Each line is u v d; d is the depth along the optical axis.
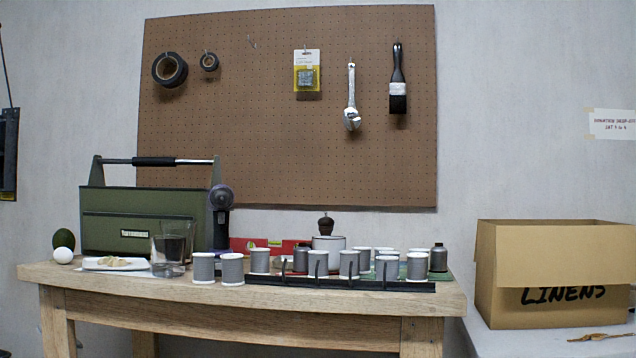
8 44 1.890
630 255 1.100
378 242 1.621
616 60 1.500
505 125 1.563
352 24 1.625
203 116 1.700
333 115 1.628
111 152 1.784
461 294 1.012
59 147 1.825
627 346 0.942
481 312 1.327
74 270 1.156
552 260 1.134
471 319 1.301
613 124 1.499
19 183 1.856
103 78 1.799
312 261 1.200
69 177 1.813
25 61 1.869
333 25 1.635
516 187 1.553
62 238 1.309
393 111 1.537
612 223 1.277
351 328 1.048
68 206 1.811
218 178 1.507
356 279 1.199
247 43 1.681
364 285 1.098
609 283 1.087
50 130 1.834
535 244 1.154
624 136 1.491
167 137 1.720
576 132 1.522
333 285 1.102
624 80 1.494
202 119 1.700
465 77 1.587
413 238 1.603
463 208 1.579
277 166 1.654
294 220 1.667
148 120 1.734
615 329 1.087
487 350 1.026
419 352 1.024
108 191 1.405
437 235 1.591
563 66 1.533
